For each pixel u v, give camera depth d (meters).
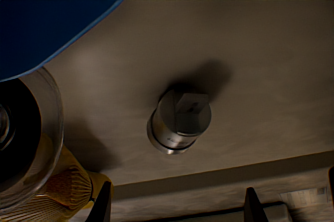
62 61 0.287
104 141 0.398
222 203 0.598
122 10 0.249
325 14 0.264
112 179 0.484
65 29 0.179
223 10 0.255
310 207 0.661
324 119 0.393
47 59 0.186
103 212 0.249
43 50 0.188
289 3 0.254
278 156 0.463
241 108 0.363
